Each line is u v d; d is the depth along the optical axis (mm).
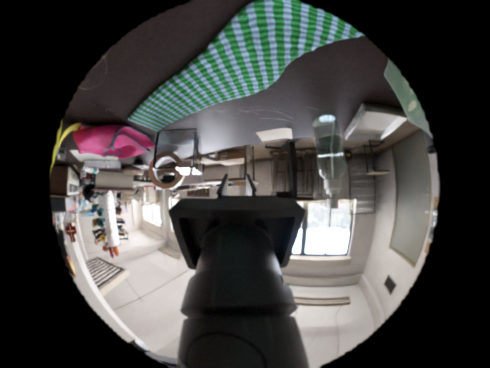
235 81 93
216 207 77
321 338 749
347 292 1690
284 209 77
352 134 173
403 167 963
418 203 560
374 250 1689
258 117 168
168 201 4887
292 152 1752
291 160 1746
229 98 119
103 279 730
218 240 66
